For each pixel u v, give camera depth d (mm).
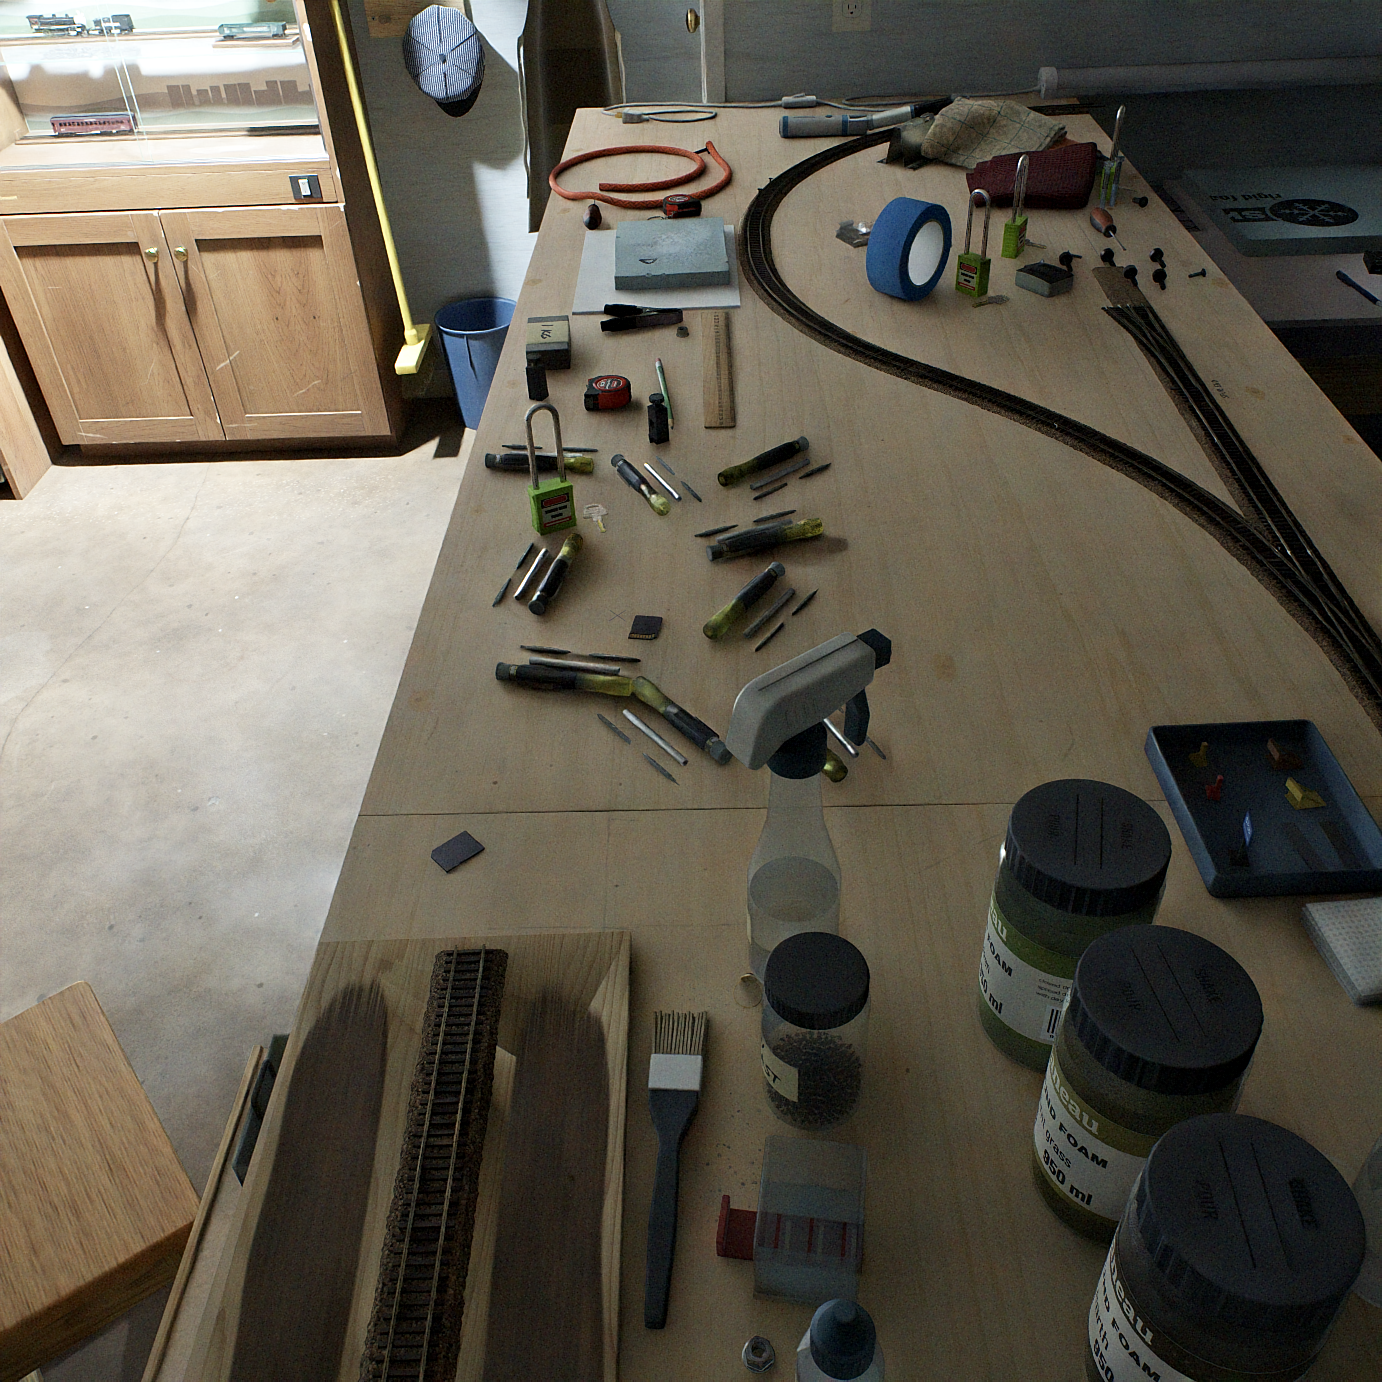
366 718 2657
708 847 876
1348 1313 616
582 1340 608
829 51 2314
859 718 692
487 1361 603
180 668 2820
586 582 1138
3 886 2322
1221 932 800
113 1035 1502
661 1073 724
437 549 3163
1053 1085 617
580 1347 606
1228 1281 473
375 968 790
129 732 2653
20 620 2994
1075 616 1068
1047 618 1067
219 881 2310
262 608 2991
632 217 1894
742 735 649
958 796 905
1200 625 1051
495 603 1114
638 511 1230
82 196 3116
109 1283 1284
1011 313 1562
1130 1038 557
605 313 1601
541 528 1198
